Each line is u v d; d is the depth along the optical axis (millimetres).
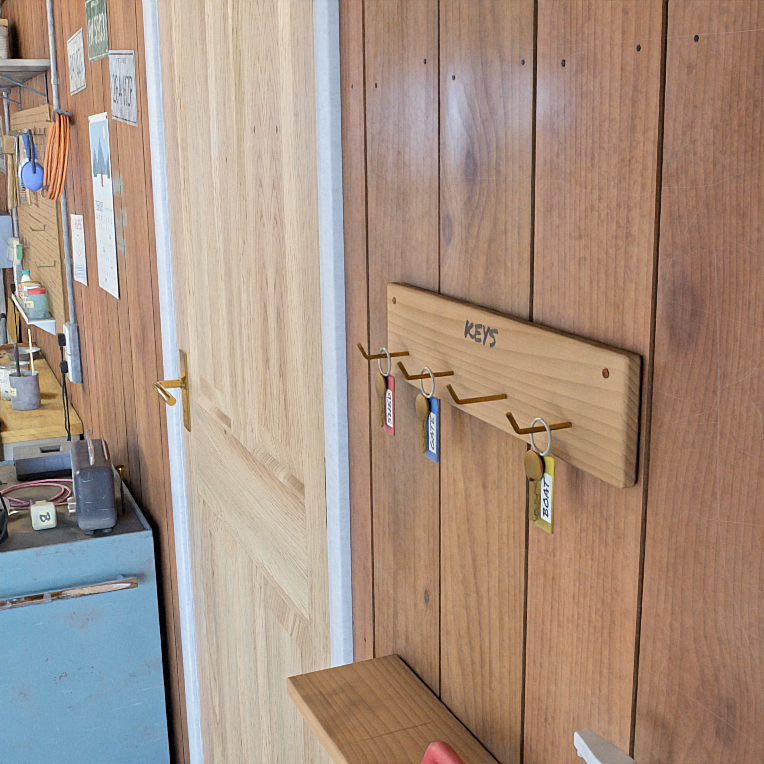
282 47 1287
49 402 3771
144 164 2108
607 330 714
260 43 1359
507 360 811
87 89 2691
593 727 782
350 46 1072
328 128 1114
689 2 604
